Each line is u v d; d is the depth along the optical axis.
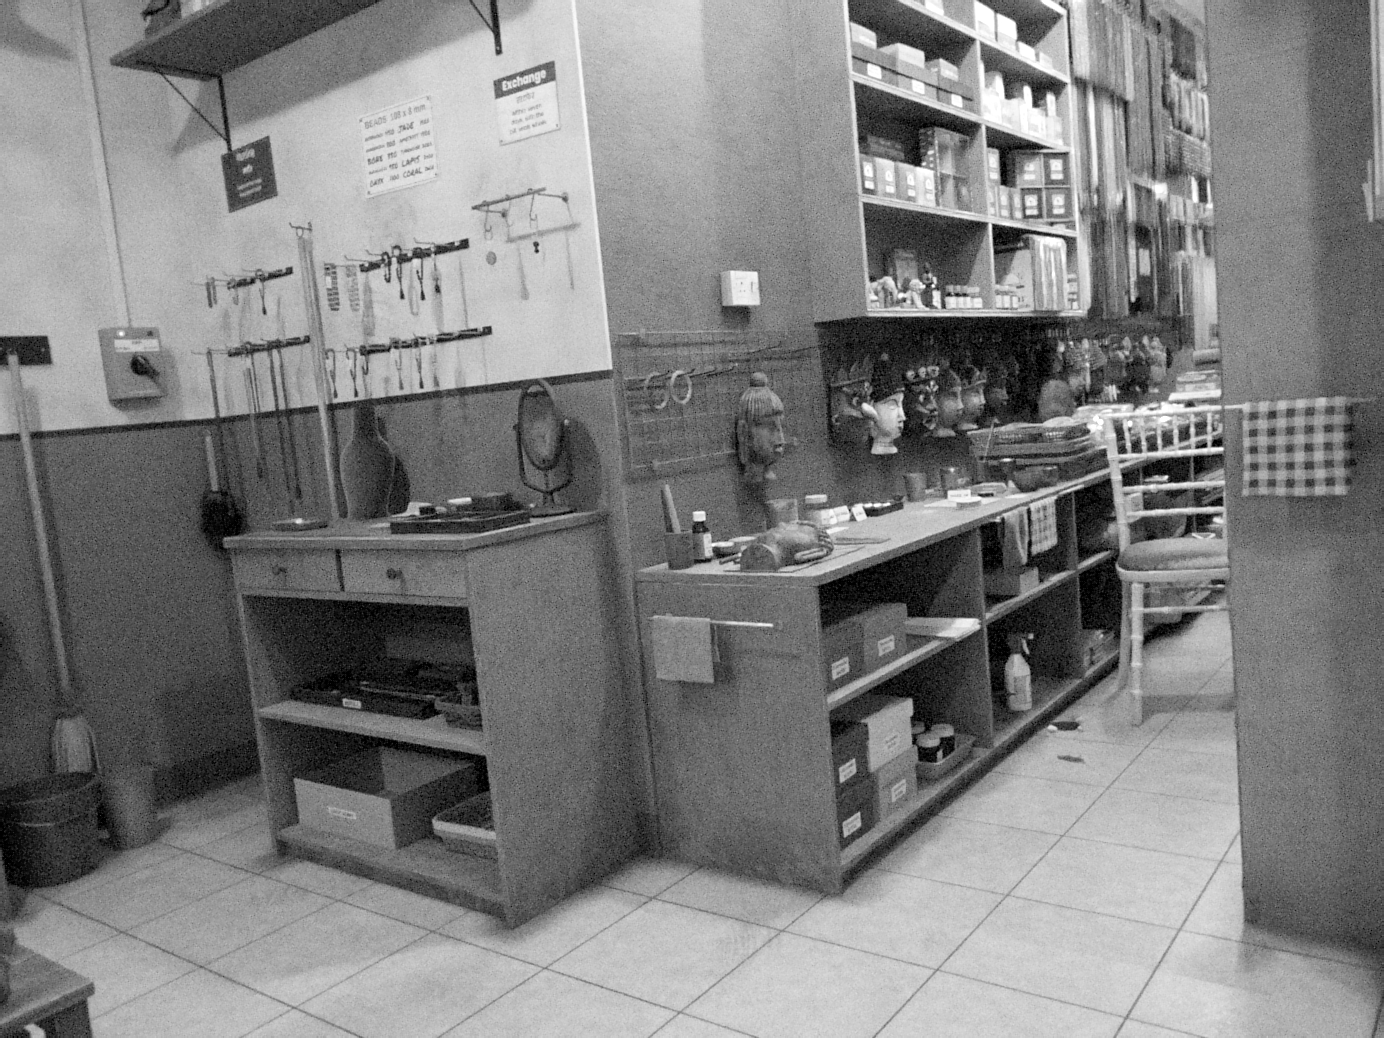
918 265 3.817
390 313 3.005
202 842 3.107
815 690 2.369
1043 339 4.444
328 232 3.114
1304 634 2.006
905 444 3.741
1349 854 2.014
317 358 3.160
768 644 2.425
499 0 2.609
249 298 3.388
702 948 2.239
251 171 3.285
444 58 2.745
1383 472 1.897
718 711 2.536
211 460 3.500
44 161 3.208
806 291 3.253
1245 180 1.958
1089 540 3.913
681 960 2.199
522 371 2.738
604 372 2.580
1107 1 4.862
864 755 2.592
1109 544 3.922
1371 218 1.695
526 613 2.438
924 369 3.616
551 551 2.500
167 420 3.485
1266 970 1.967
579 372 2.627
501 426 2.811
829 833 2.400
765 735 2.466
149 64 3.142
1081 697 3.664
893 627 2.697
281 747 2.945
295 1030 2.078
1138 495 4.141
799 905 2.385
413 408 3.004
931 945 2.165
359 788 3.113
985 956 2.105
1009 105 4.133
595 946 2.290
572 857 2.544
